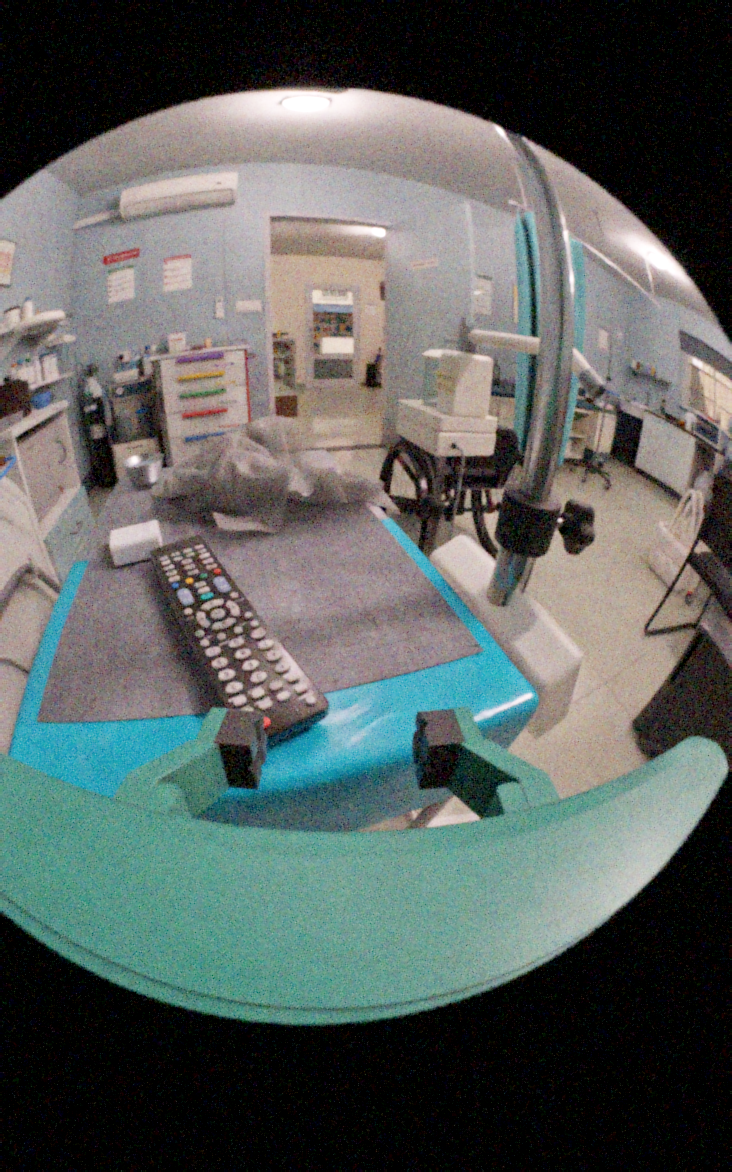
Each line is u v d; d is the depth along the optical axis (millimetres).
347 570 311
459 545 352
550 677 220
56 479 1332
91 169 901
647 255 1093
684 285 915
